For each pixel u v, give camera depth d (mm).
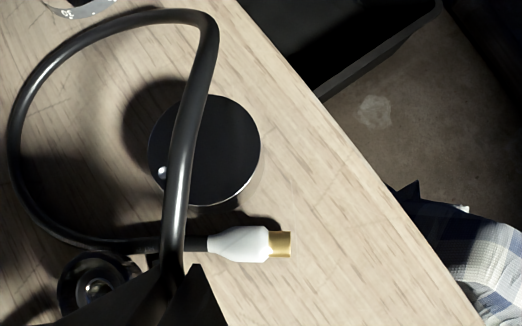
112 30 193
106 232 180
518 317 191
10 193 187
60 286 150
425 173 993
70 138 191
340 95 1053
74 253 179
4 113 197
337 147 181
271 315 167
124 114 191
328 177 178
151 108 191
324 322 165
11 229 183
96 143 189
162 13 179
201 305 105
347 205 175
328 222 174
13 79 202
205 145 159
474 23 1001
